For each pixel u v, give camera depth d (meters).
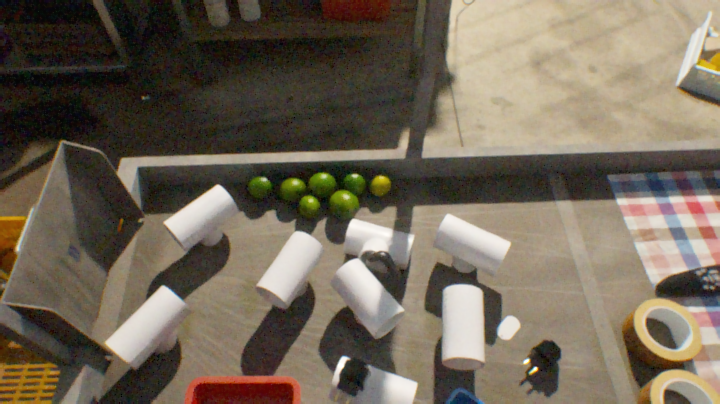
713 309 0.949
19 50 2.107
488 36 2.484
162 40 2.486
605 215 1.068
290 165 1.075
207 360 0.904
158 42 2.478
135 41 2.176
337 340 0.923
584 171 1.128
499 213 1.072
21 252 0.742
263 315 0.951
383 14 2.106
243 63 2.389
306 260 0.907
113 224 1.035
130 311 0.957
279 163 1.068
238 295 0.973
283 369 0.895
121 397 0.870
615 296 0.966
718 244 1.026
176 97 2.267
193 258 1.019
